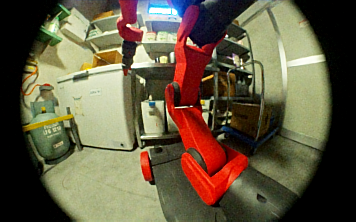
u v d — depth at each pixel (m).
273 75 0.690
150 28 0.900
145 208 0.201
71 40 0.410
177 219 0.113
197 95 0.393
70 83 0.412
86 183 0.215
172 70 0.726
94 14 0.559
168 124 0.784
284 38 0.375
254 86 1.051
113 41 0.827
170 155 0.415
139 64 0.574
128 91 0.650
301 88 0.337
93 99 0.496
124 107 0.578
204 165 0.203
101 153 0.518
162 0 0.898
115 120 0.560
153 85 1.146
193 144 0.277
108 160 0.465
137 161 0.528
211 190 0.125
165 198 0.185
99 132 0.539
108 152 0.558
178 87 0.354
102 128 0.542
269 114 0.492
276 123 0.679
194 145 0.270
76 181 0.190
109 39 0.757
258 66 0.907
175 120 0.380
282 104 0.583
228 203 0.090
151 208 0.206
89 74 0.458
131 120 0.694
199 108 0.413
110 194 0.220
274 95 0.714
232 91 0.940
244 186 0.096
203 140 0.281
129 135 0.617
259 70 0.905
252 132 0.532
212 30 0.185
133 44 0.315
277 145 0.462
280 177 0.190
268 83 0.789
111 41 0.812
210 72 0.763
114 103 0.543
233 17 0.129
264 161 0.368
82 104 0.473
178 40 0.253
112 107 0.543
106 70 0.489
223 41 0.866
